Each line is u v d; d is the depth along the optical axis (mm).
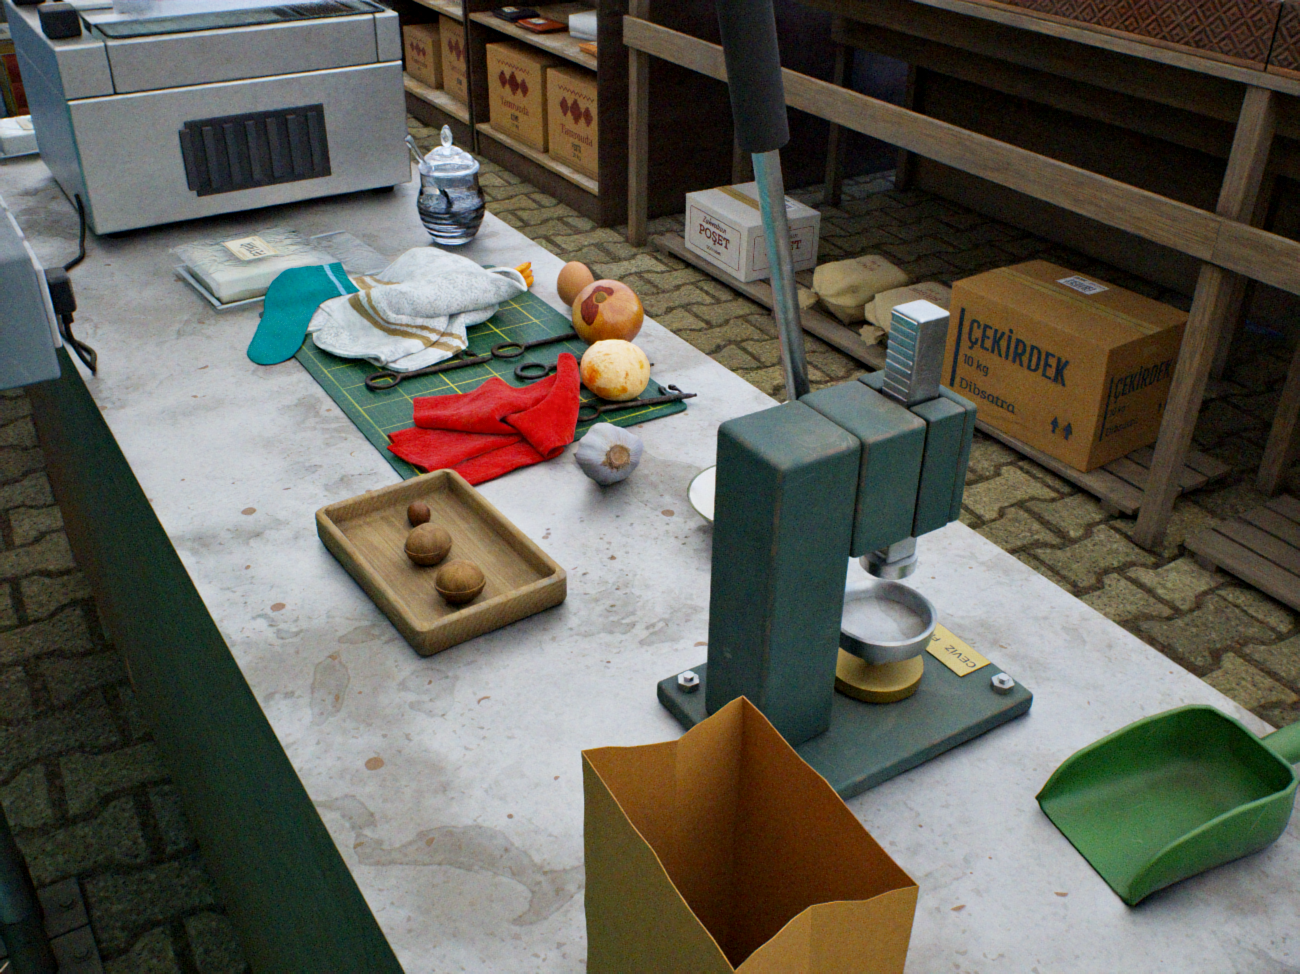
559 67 4280
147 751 2048
